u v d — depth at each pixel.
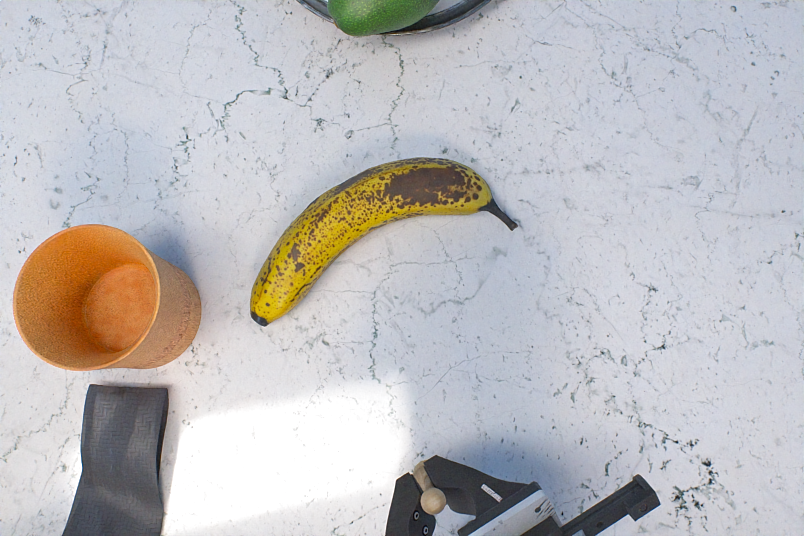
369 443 0.434
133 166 0.469
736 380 0.438
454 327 0.447
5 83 0.481
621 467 0.430
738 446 0.431
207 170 0.468
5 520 0.429
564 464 0.430
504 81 0.477
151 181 0.467
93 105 0.478
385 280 0.453
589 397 0.438
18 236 0.461
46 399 0.442
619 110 0.472
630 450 0.431
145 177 0.468
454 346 0.444
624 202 0.460
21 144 0.473
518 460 0.431
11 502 0.431
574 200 0.461
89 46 0.486
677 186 0.462
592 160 0.466
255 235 0.459
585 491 0.427
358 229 0.429
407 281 0.452
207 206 0.463
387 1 0.412
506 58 0.480
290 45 0.484
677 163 0.465
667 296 0.448
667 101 0.473
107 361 0.361
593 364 0.441
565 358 0.442
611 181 0.463
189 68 0.482
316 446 0.434
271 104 0.476
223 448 0.435
